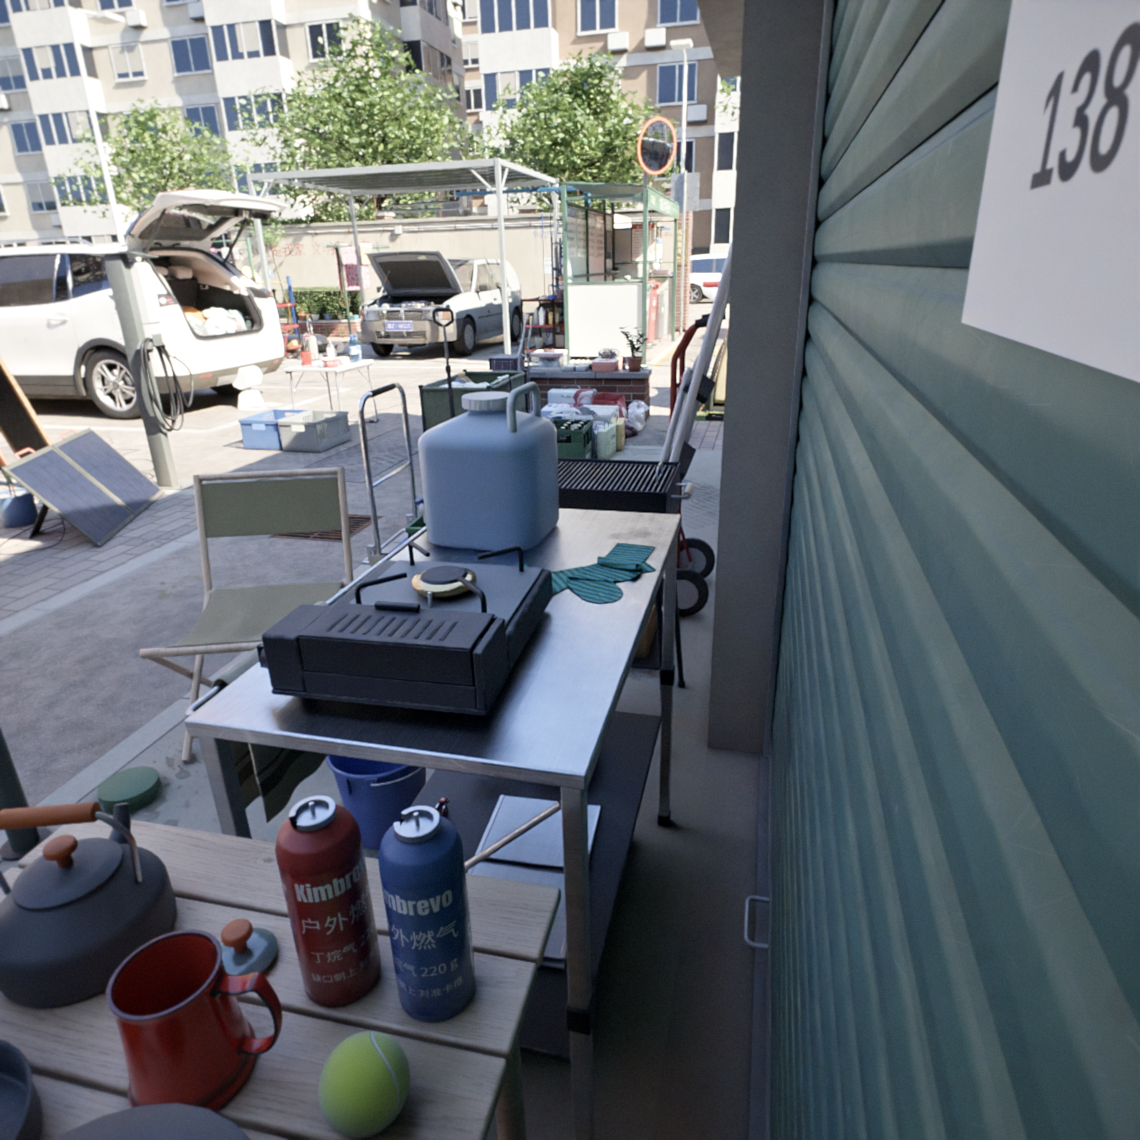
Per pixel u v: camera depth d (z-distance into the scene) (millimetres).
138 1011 593
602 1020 1391
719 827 1858
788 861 1155
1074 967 191
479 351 12571
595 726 872
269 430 5879
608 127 14923
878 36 704
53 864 695
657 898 1655
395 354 12465
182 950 607
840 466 770
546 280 15308
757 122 1580
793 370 1741
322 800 637
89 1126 462
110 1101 588
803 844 895
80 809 671
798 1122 746
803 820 925
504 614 1001
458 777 1564
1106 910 166
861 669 535
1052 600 219
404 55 15808
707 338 2165
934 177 402
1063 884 209
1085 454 190
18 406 4608
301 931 626
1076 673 191
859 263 837
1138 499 163
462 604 1034
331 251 16180
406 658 869
